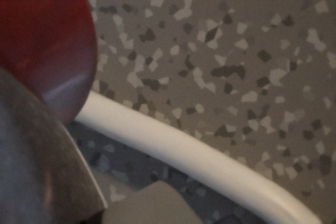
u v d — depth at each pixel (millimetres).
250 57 192
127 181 211
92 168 215
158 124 199
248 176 191
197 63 198
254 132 195
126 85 206
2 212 65
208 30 195
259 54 191
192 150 195
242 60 193
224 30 193
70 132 215
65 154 83
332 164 189
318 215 193
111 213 75
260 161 196
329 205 192
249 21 191
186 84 200
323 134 189
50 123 86
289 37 188
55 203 73
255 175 192
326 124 188
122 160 211
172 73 201
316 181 192
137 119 200
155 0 199
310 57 187
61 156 81
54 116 91
